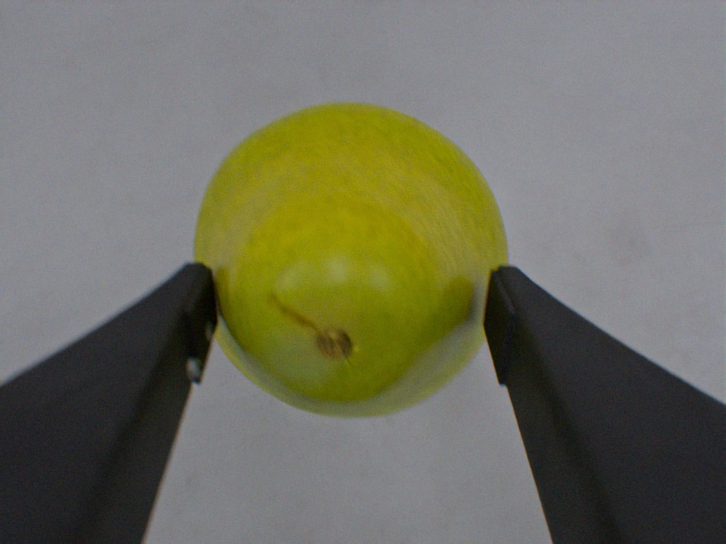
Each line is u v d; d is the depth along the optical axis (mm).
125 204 251
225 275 96
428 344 90
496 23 250
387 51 252
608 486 67
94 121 260
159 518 224
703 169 230
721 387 214
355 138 116
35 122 262
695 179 229
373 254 83
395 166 108
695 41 240
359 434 223
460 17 252
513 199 235
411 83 249
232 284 89
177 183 250
